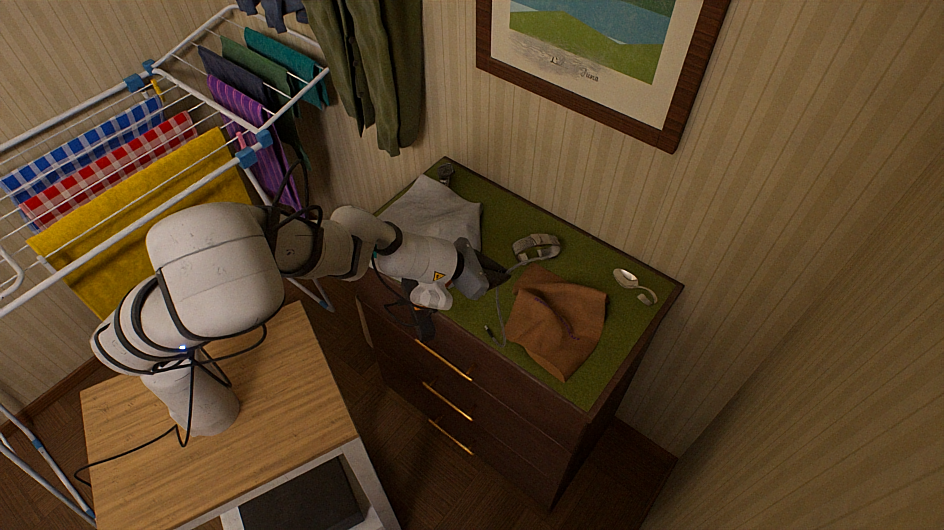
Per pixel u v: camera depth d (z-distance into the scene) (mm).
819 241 951
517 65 1120
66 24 1398
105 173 1355
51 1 1348
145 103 1487
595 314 1150
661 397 1572
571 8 960
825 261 968
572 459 1302
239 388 1046
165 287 439
